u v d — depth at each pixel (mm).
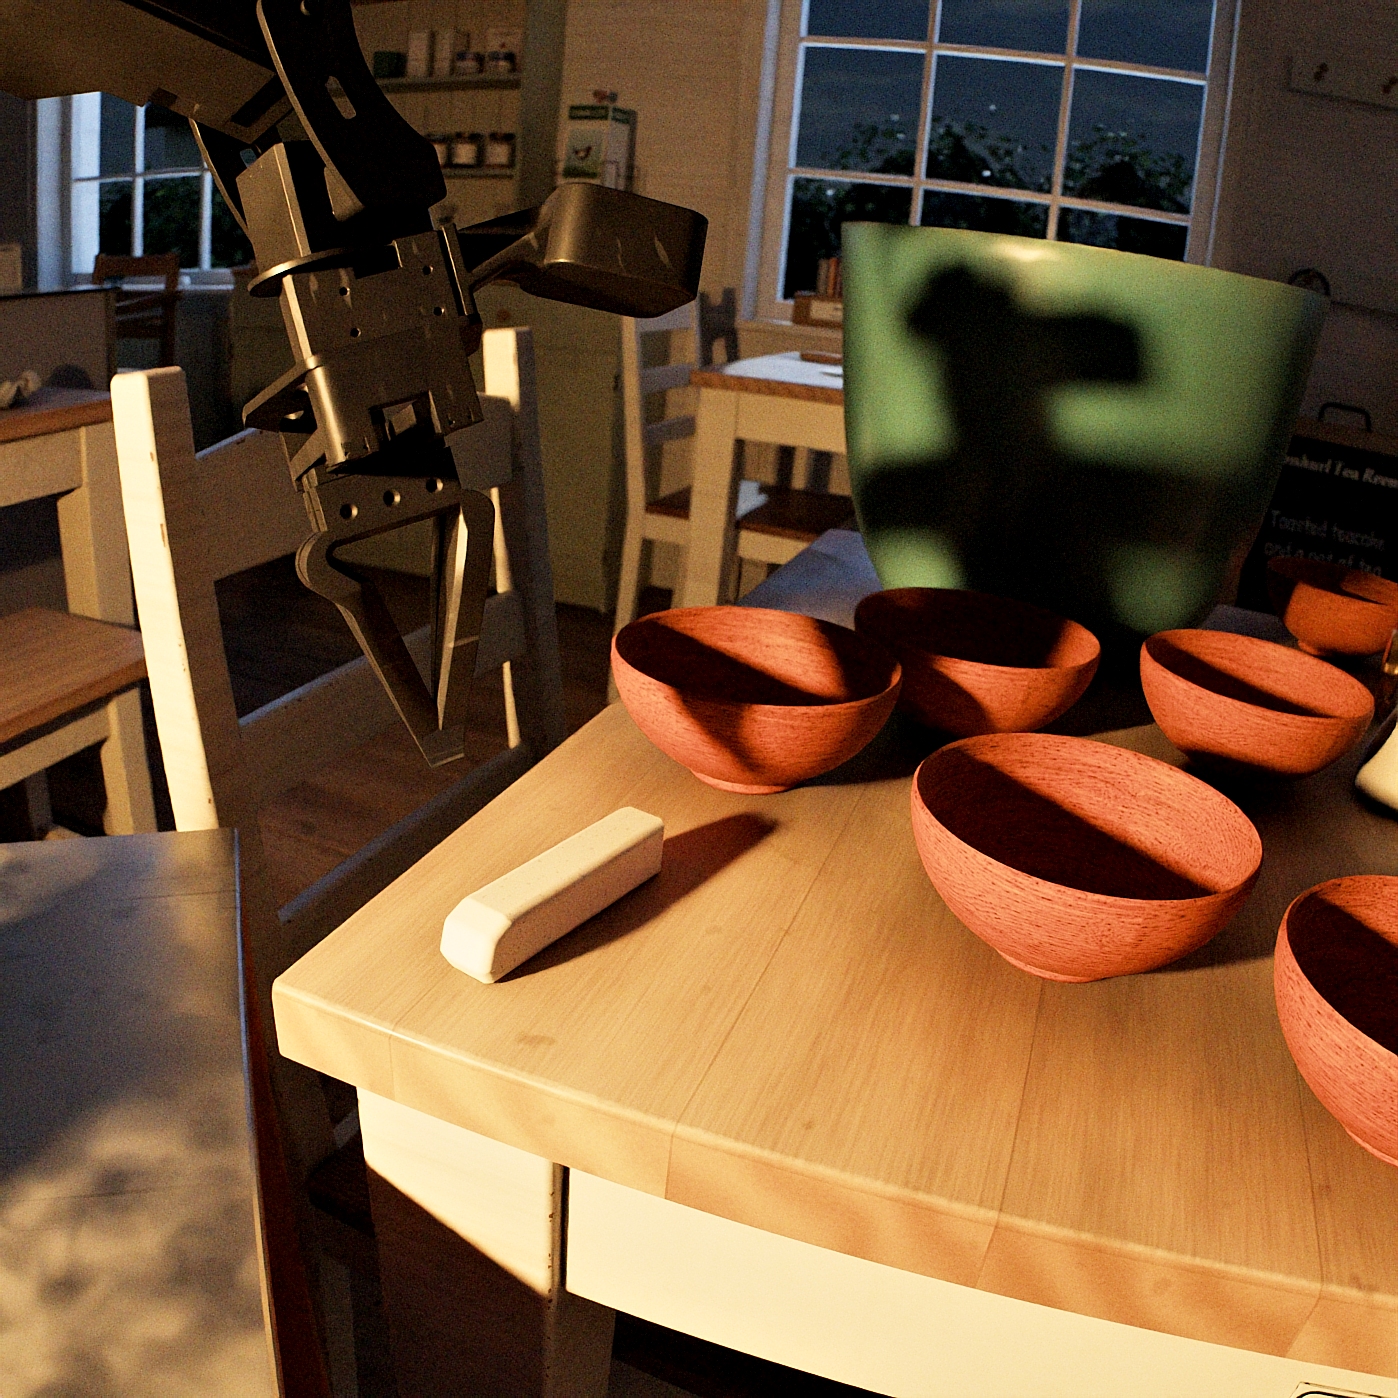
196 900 465
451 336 246
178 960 425
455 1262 372
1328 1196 267
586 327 2814
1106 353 524
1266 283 506
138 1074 361
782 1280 328
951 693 494
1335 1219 259
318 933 648
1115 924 310
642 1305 356
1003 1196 271
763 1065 316
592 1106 297
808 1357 338
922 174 2825
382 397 243
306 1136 626
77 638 1391
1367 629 682
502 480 786
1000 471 572
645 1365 535
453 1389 407
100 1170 318
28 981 398
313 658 2644
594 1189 342
